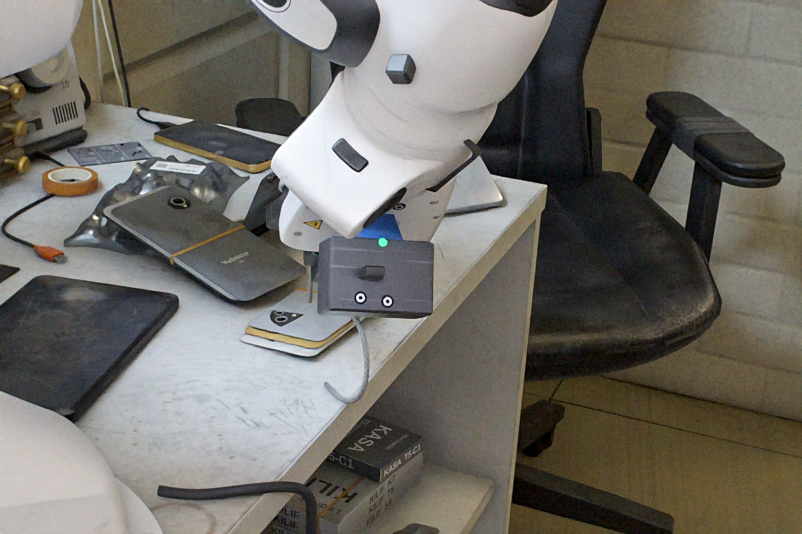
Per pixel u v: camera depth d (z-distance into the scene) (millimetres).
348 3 690
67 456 738
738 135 1802
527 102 2034
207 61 2112
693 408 2511
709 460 2349
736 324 2458
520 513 2171
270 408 950
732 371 2495
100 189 1307
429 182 787
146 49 1933
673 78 2334
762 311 2431
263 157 1385
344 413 958
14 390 932
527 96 2031
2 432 711
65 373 958
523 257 1408
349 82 763
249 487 848
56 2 636
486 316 1450
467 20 664
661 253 1805
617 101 2385
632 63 2350
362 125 763
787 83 2267
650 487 2261
